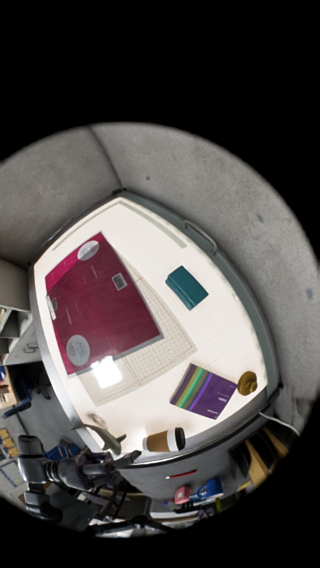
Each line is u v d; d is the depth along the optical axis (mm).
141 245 289
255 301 179
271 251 73
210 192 102
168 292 260
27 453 113
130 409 266
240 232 124
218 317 218
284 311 97
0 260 361
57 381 348
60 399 341
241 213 82
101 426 287
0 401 1036
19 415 2051
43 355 378
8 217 215
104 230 338
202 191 117
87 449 621
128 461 137
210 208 147
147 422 249
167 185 181
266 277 123
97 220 358
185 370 235
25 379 1827
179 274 221
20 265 511
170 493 178
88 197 364
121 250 308
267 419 123
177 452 206
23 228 330
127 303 288
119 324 290
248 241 120
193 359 232
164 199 256
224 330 211
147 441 207
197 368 211
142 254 287
